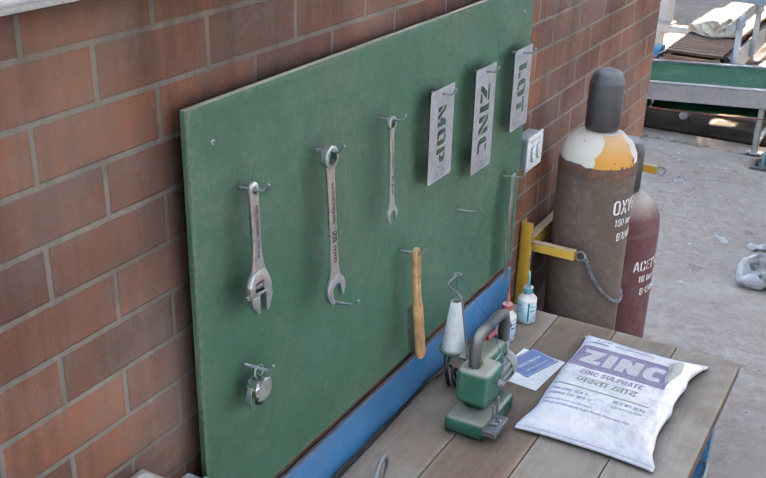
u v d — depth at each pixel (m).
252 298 1.668
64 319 1.395
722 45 8.163
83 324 1.431
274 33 1.679
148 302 1.548
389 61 1.988
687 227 5.812
